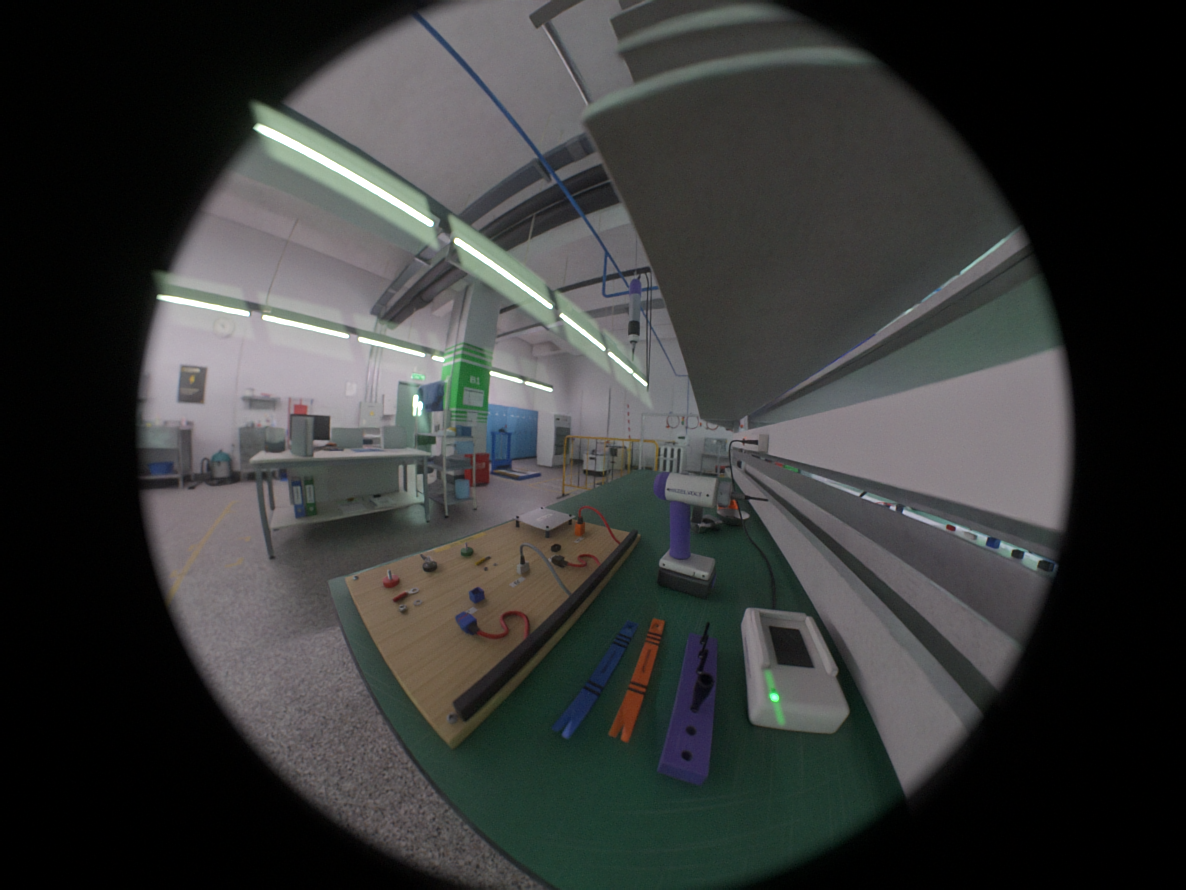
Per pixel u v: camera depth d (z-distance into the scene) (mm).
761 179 77
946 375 202
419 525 1925
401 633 178
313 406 2730
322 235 1922
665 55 86
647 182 94
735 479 1310
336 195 1304
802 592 301
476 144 1461
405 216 2208
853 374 325
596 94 1069
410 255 2534
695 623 269
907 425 121
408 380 4506
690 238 134
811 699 106
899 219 60
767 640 185
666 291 208
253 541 798
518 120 1277
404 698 118
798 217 92
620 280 4397
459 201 2215
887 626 109
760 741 101
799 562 326
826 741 81
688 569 341
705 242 136
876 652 107
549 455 6367
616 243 3308
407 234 2338
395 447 2128
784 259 132
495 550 421
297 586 700
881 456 153
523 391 8242
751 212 100
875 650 109
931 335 140
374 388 3806
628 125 62
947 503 129
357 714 329
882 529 145
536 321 5422
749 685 151
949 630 76
